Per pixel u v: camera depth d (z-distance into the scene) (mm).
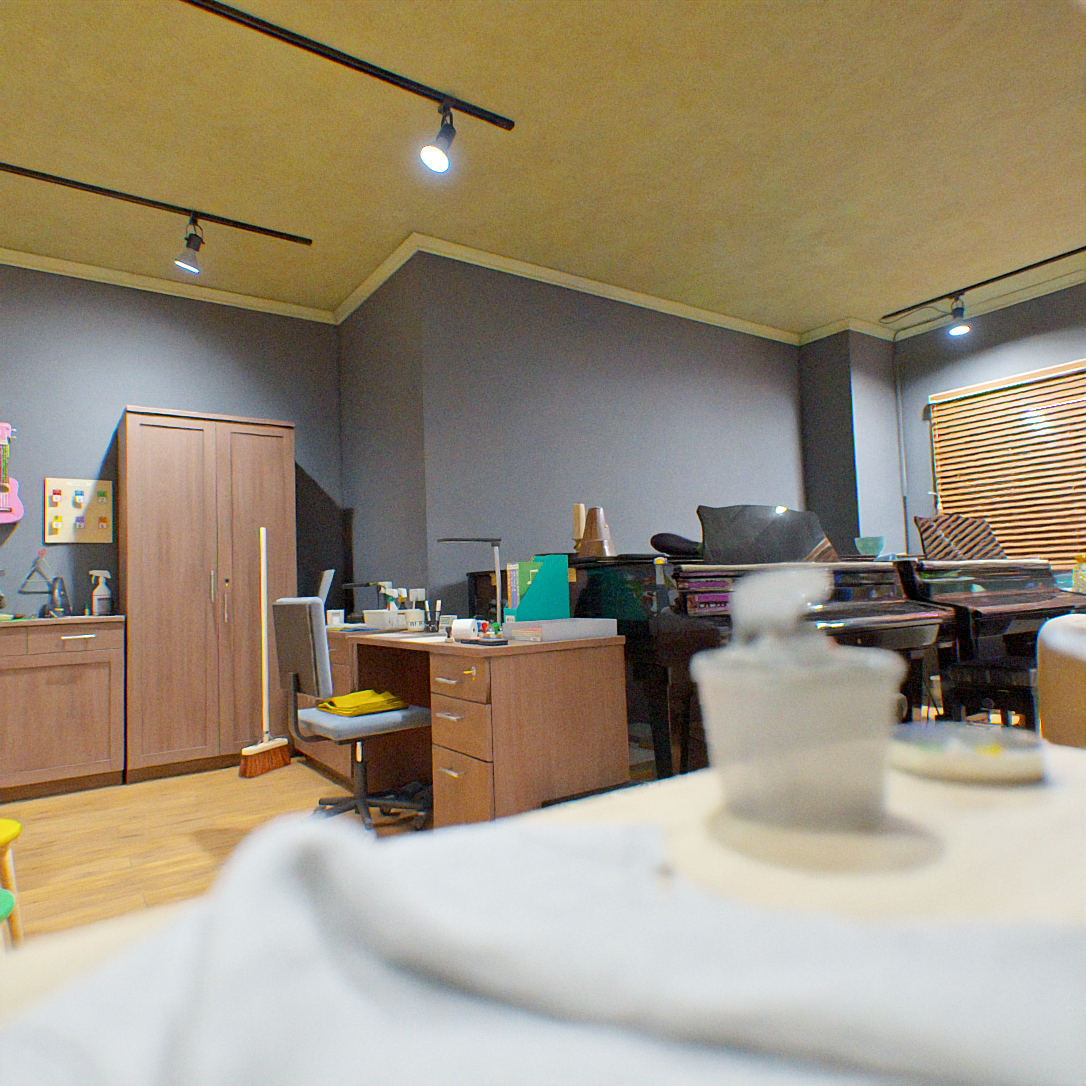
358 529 4686
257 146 3116
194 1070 157
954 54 2731
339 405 4961
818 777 348
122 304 4266
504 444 4171
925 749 468
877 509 5511
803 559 3150
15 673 3501
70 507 4042
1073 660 2619
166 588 3871
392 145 3137
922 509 5600
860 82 2858
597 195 3590
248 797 3404
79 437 4101
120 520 4074
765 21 2529
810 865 310
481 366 4118
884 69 2792
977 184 3639
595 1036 194
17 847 2839
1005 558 4191
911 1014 175
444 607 3887
